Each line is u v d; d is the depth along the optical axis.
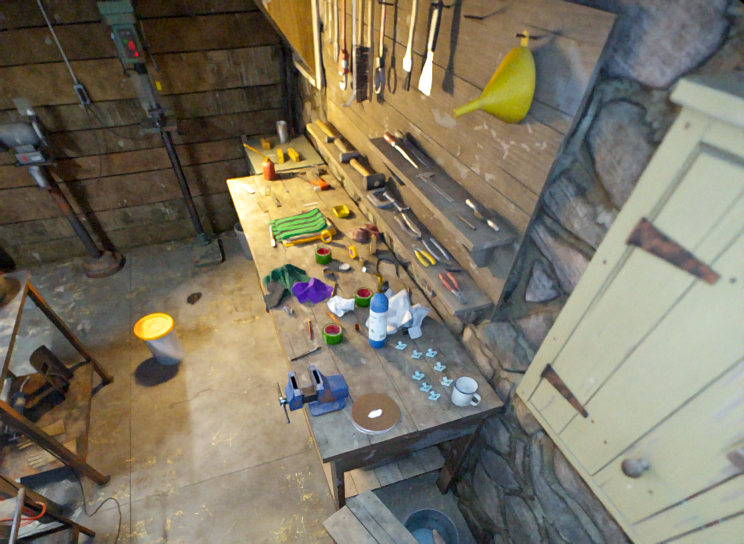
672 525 0.600
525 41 0.840
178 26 2.684
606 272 0.586
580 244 0.927
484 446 1.654
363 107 1.774
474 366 1.486
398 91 1.444
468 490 1.953
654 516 0.628
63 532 1.900
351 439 1.296
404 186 1.603
